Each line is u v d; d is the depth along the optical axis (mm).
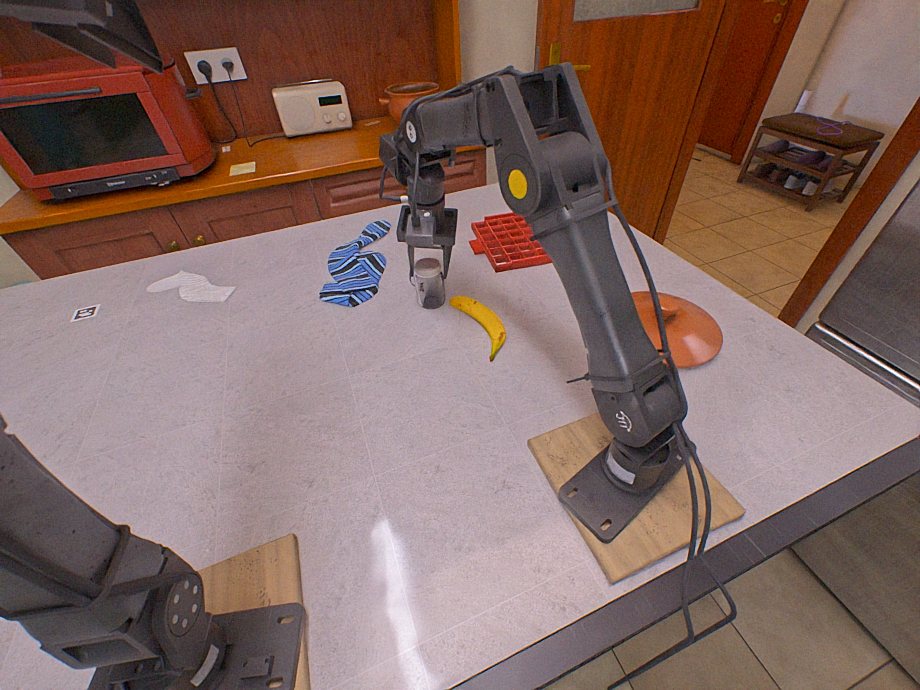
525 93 381
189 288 857
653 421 395
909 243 727
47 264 1119
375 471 529
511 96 340
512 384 628
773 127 2784
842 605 1081
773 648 1021
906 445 523
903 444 529
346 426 584
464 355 680
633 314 397
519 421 576
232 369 682
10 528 210
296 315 783
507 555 446
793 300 1622
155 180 1081
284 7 1271
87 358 720
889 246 755
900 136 1197
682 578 405
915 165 1193
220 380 664
